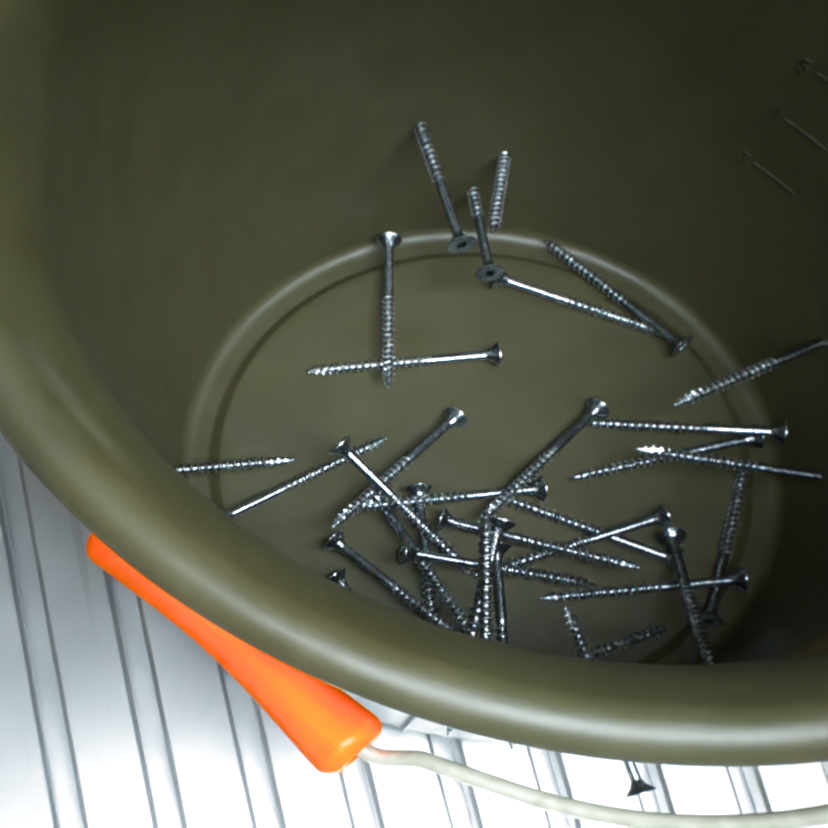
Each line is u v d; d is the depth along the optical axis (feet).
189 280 1.653
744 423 1.814
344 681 0.916
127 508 0.940
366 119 1.665
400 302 1.847
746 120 1.595
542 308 1.848
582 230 1.854
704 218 1.736
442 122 1.703
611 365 1.824
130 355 1.485
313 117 1.621
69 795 1.699
